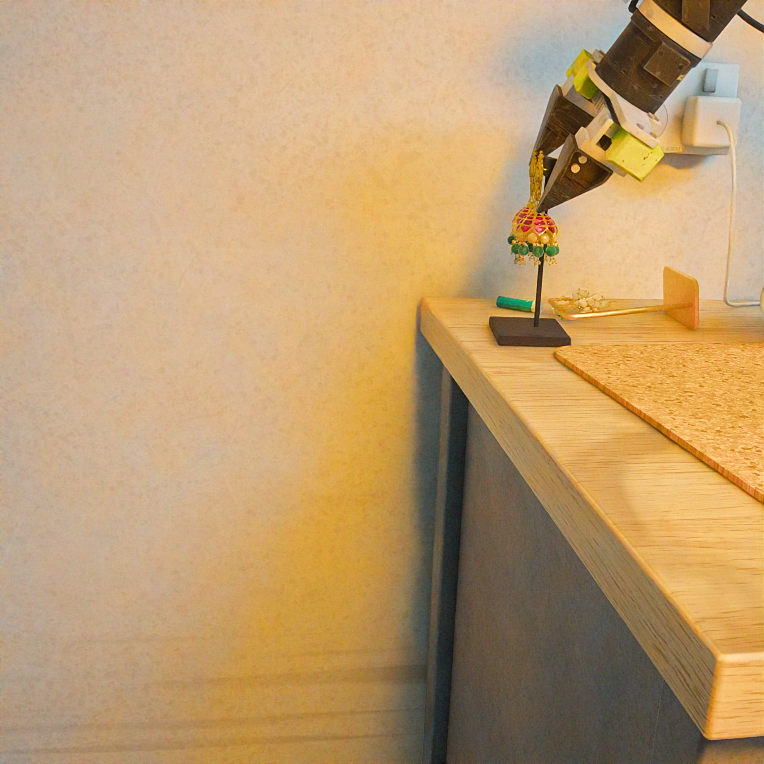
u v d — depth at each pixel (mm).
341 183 842
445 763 951
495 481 737
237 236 844
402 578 970
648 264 903
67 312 844
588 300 770
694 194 888
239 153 823
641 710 448
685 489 428
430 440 928
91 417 876
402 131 836
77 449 884
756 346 692
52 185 810
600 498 415
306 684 994
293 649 979
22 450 877
